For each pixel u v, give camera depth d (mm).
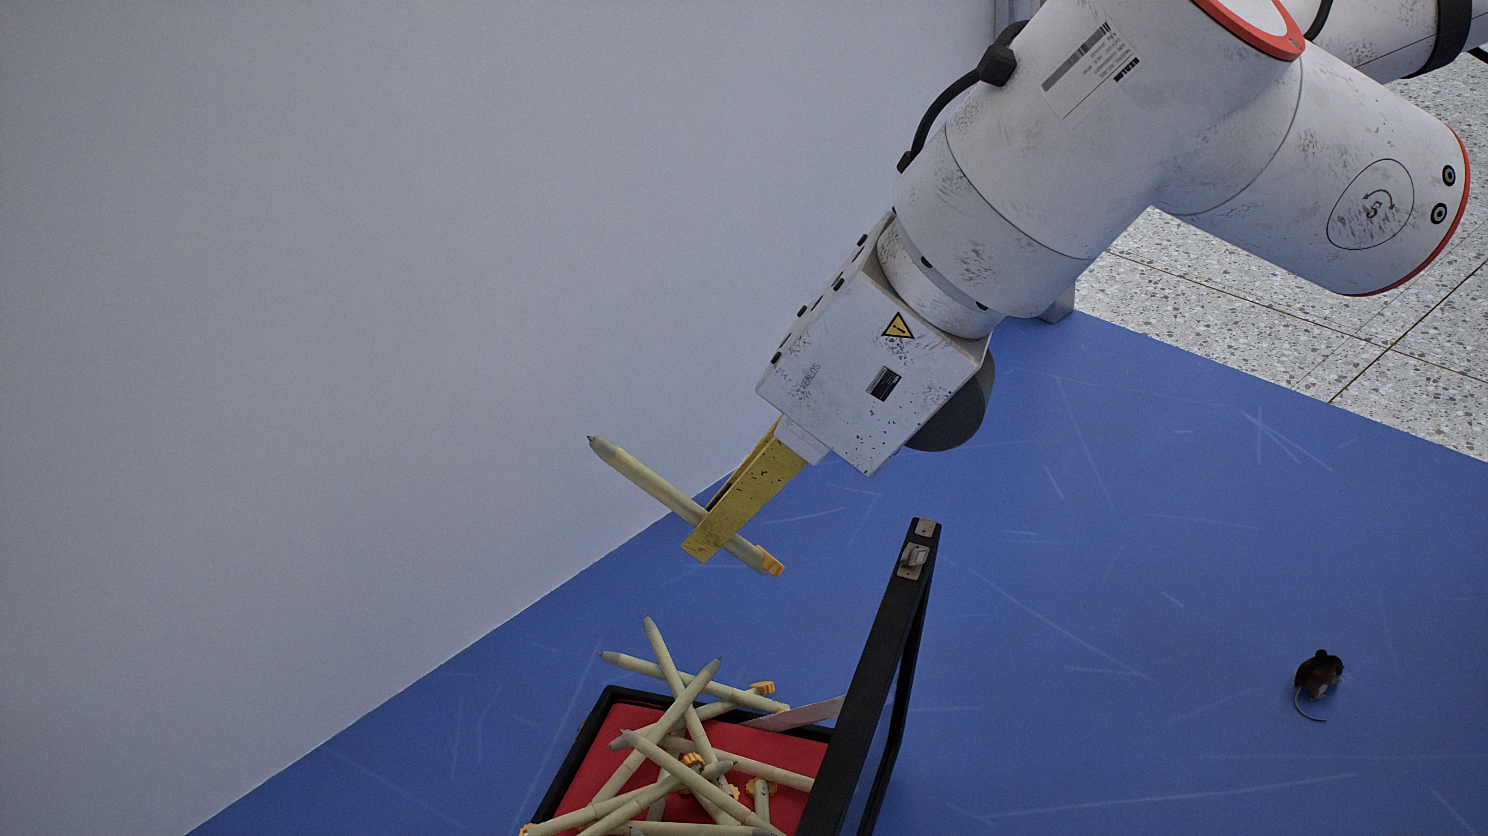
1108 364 1373
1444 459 1216
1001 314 566
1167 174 512
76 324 805
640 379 1153
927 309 563
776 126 1157
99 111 771
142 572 894
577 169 1025
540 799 994
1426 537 1139
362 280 930
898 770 990
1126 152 499
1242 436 1265
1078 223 521
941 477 1252
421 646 1089
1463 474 1198
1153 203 536
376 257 931
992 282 539
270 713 1008
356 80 874
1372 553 1129
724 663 1088
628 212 1076
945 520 1204
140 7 766
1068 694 1034
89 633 883
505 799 997
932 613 1114
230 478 914
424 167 932
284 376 915
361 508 999
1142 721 1008
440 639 1101
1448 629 1056
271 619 978
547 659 1107
